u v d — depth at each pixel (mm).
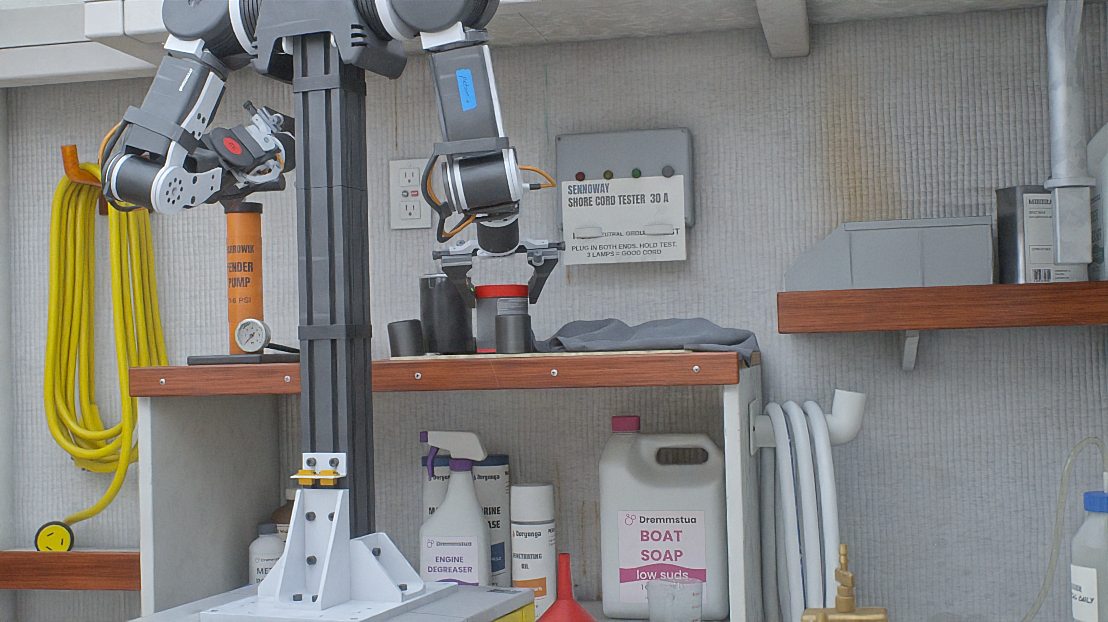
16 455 2408
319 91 1582
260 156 1760
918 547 2080
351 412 1572
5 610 2373
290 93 2312
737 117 2151
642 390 2174
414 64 2266
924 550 2078
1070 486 2035
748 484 1810
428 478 2145
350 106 1594
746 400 1824
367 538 1584
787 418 1896
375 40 1564
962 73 2080
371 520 1606
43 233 2405
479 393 2231
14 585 2120
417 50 2238
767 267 2137
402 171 2257
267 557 2093
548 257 1866
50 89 2408
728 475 1712
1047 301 1816
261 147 1768
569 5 1769
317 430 1576
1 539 2369
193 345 2340
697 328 1773
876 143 2105
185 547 1967
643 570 2001
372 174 2278
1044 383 2046
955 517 2069
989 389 2063
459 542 2025
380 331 2269
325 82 1577
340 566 1538
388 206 2271
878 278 1904
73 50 2111
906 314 1854
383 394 2266
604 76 2198
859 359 2104
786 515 1814
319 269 1578
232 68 1678
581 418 2194
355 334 1583
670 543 1993
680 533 1990
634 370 1720
